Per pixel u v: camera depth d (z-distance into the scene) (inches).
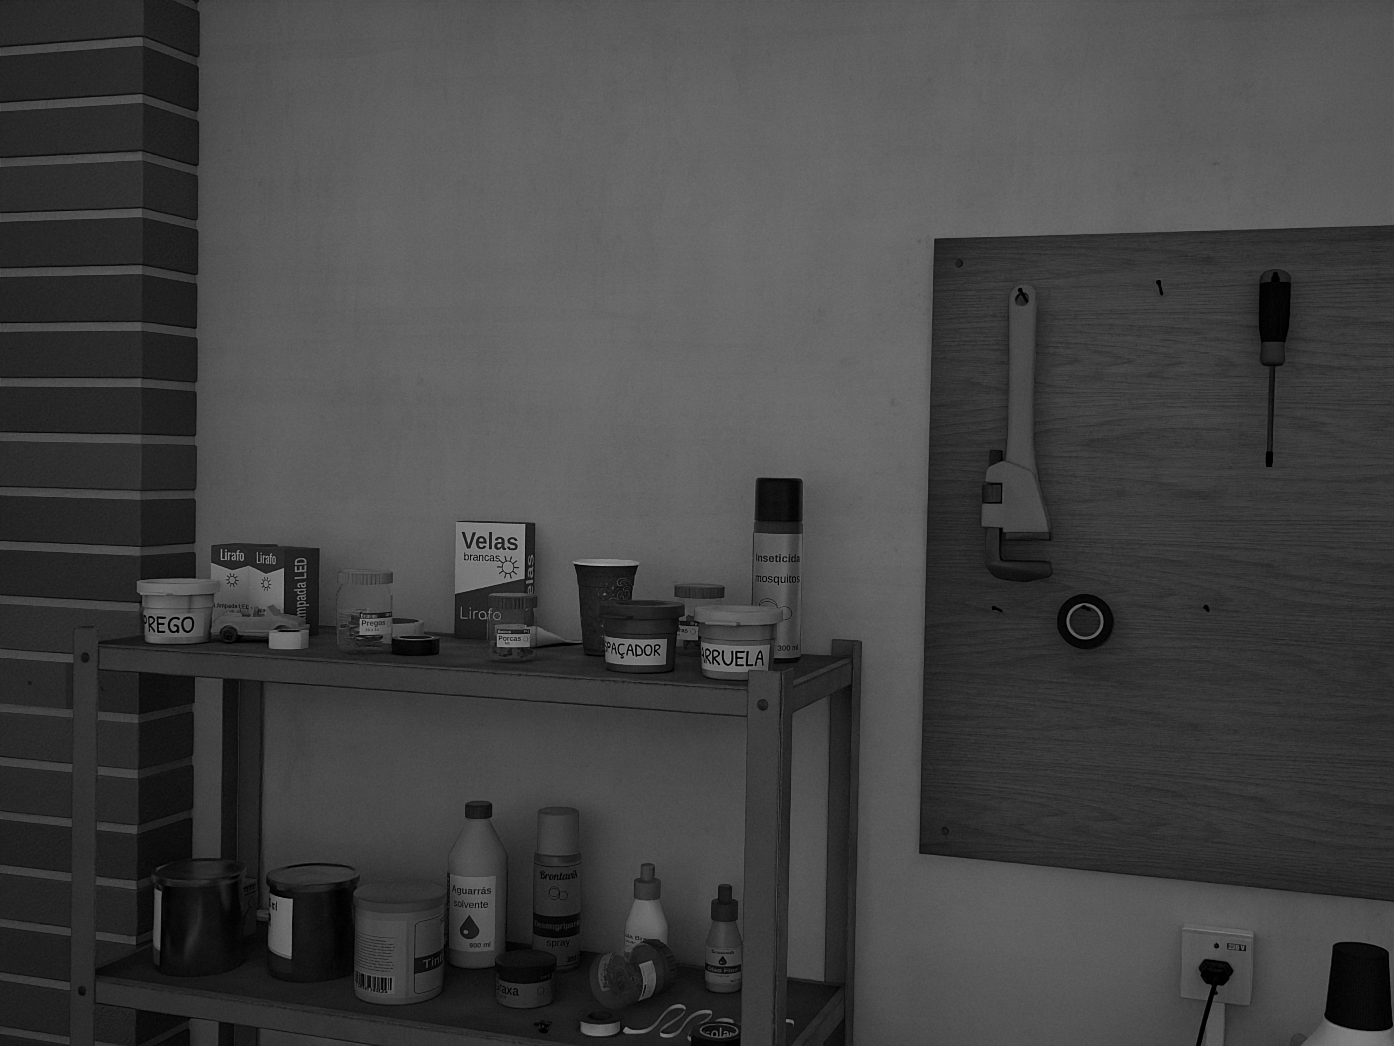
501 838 85.77
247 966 80.42
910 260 77.78
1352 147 71.24
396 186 86.81
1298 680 71.94
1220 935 72.62
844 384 79.00
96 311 87.66
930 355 77.58
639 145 82.19
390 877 88.03
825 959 79.67
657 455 82.30
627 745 83.26
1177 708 73.66
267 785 90.45
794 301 79.72
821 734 79.85
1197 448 73.08
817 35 79.00
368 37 87.12
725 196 80.75
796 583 75.68
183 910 78.53
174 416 89.47
